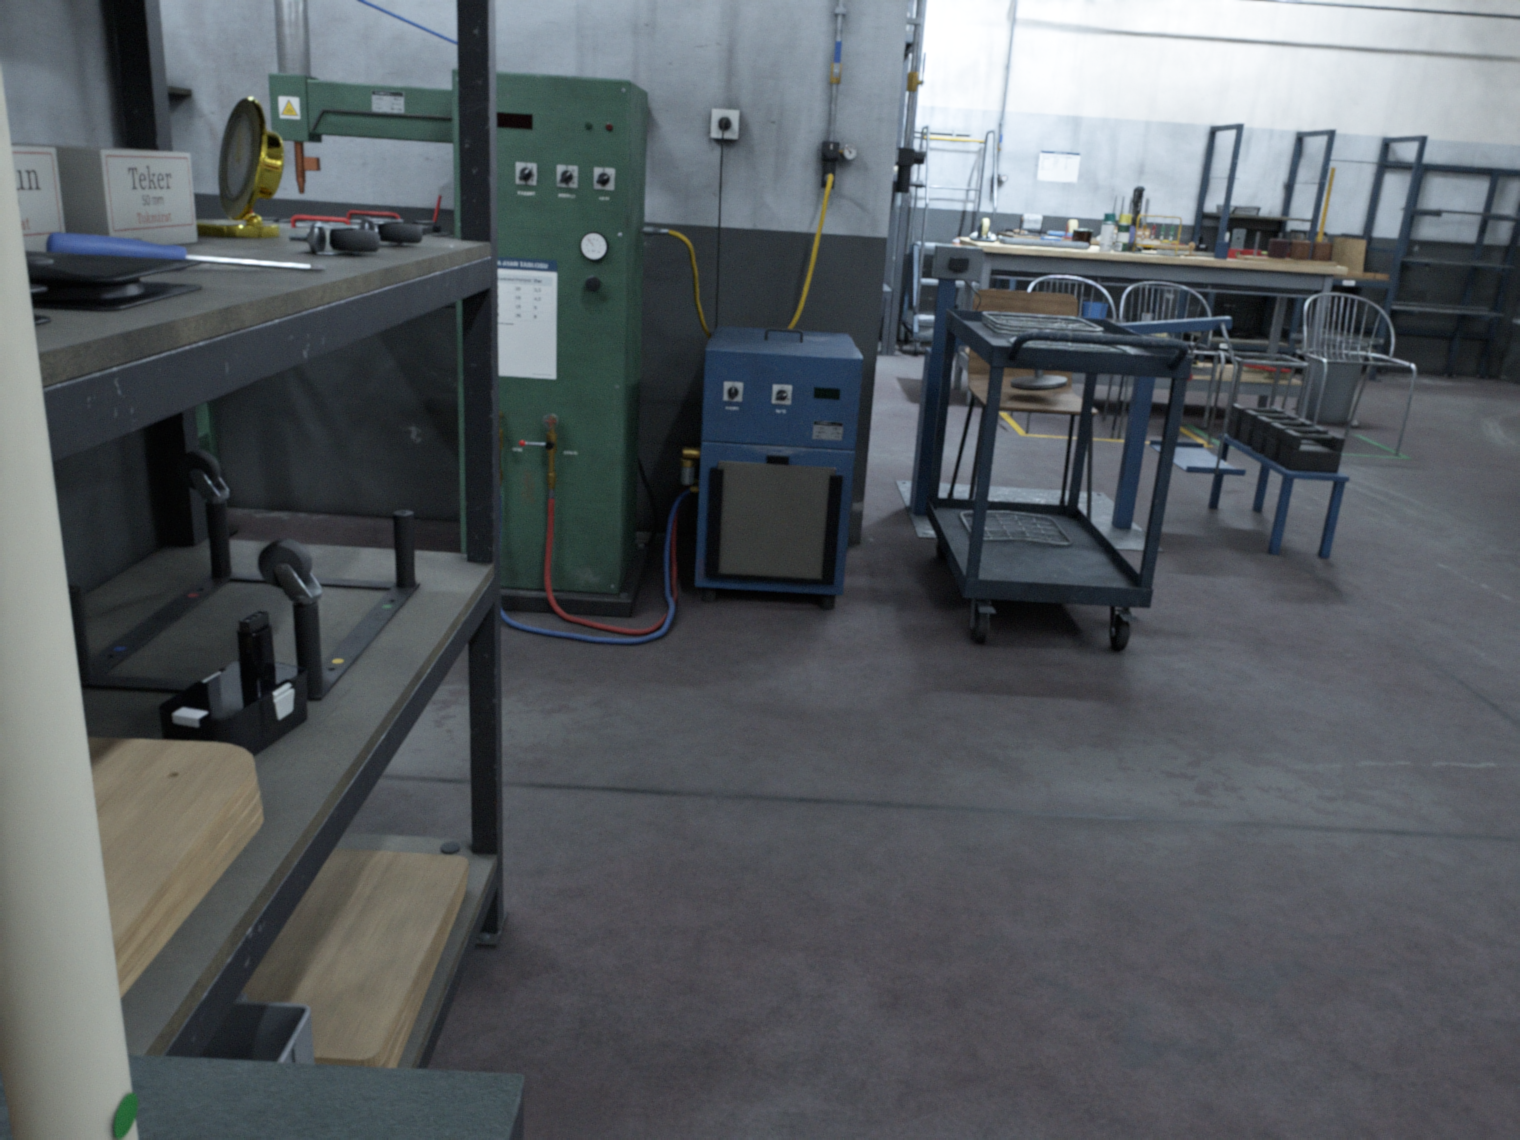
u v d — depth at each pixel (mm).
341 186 3667
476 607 1594
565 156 2911
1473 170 8831
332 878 1655
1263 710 2915
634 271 3175
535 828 2195
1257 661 3226
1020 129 8788
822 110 3600
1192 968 1917
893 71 3566
